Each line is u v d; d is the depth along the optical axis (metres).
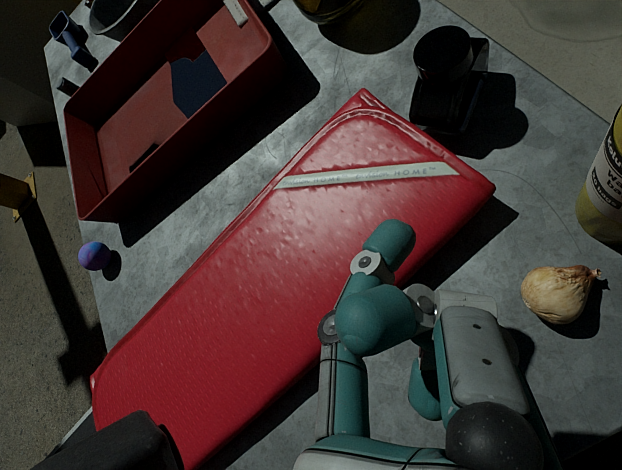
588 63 0.828
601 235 0.221
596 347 0.217
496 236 0.260
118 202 0.423
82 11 0.703
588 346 0.219
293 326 0.281
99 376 0.367
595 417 0.209
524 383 0.126
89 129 0.531
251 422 0.294
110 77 0.511
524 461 0.069
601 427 0.207
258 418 0.309
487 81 0.291
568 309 0.206
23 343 1.603
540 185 0.255
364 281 0.167
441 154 0.258
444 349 0.101
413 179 0.262
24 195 1.887
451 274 0.267
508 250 0.254
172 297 0.345
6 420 1.521
